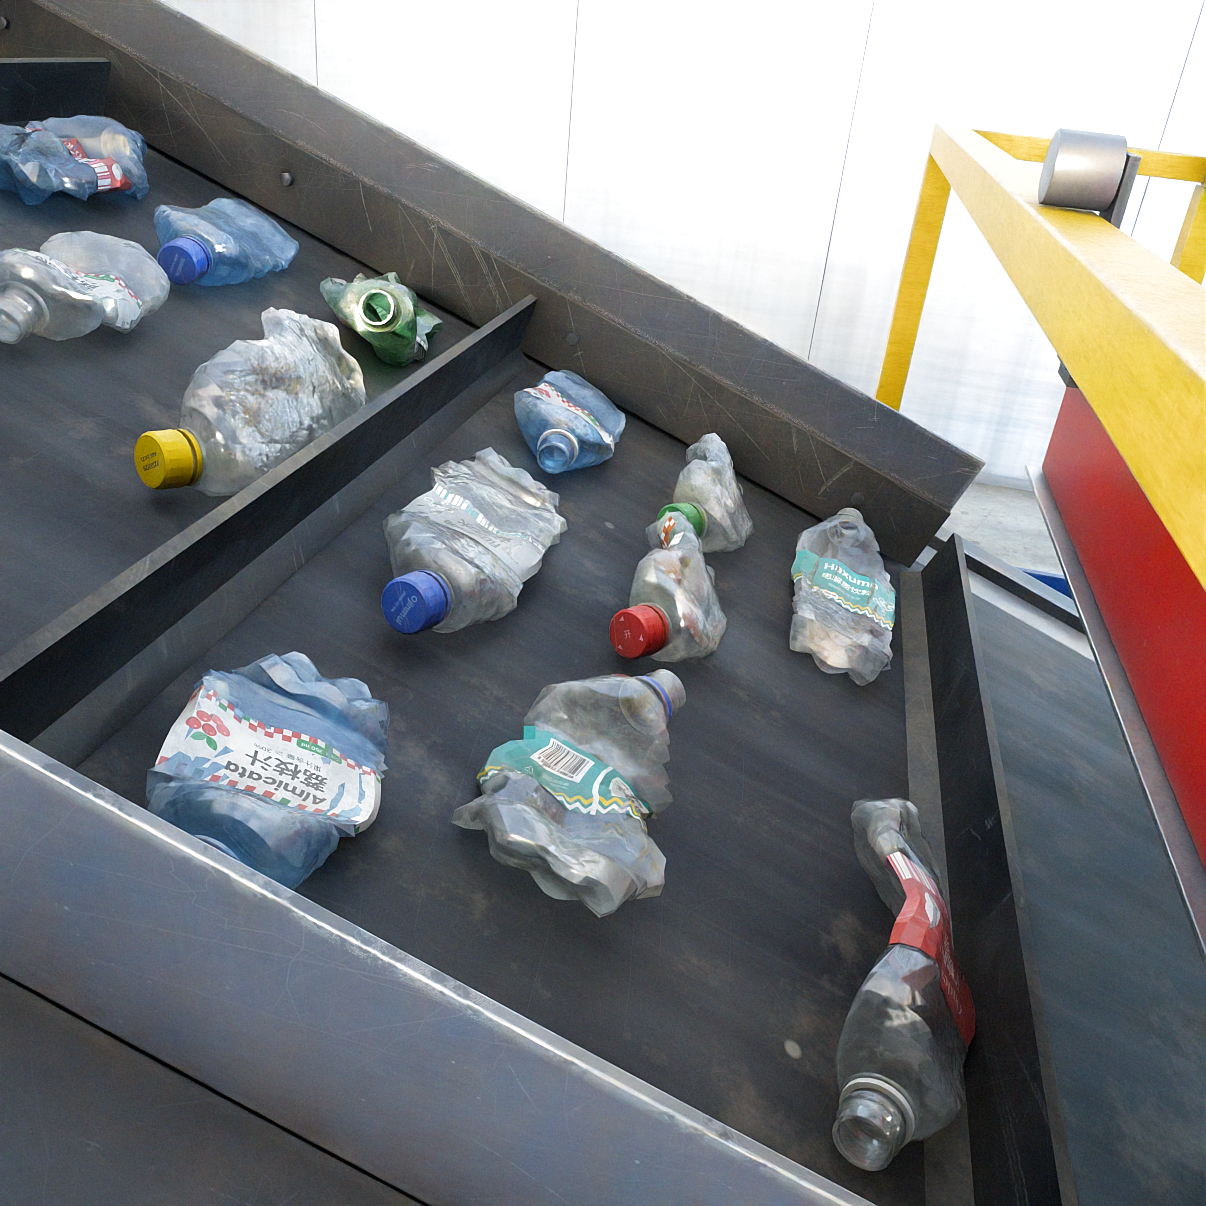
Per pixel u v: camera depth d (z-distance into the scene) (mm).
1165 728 503
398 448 699
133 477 566
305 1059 289
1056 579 1934
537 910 457
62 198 791
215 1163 293
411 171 908
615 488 825
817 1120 435
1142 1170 496
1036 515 3524
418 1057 277
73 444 565
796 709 686
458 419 789
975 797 616
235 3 3592
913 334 1889
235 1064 299
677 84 3387
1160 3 2982
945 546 924
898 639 842
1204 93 3058
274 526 543
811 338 3665
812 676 730
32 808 267
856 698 734
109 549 513
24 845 275
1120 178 677
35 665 369
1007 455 3690
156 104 927
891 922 558
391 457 688
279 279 851
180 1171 287
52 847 272
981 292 3462
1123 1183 484
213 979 282
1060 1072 525
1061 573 3128
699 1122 264
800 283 3586
